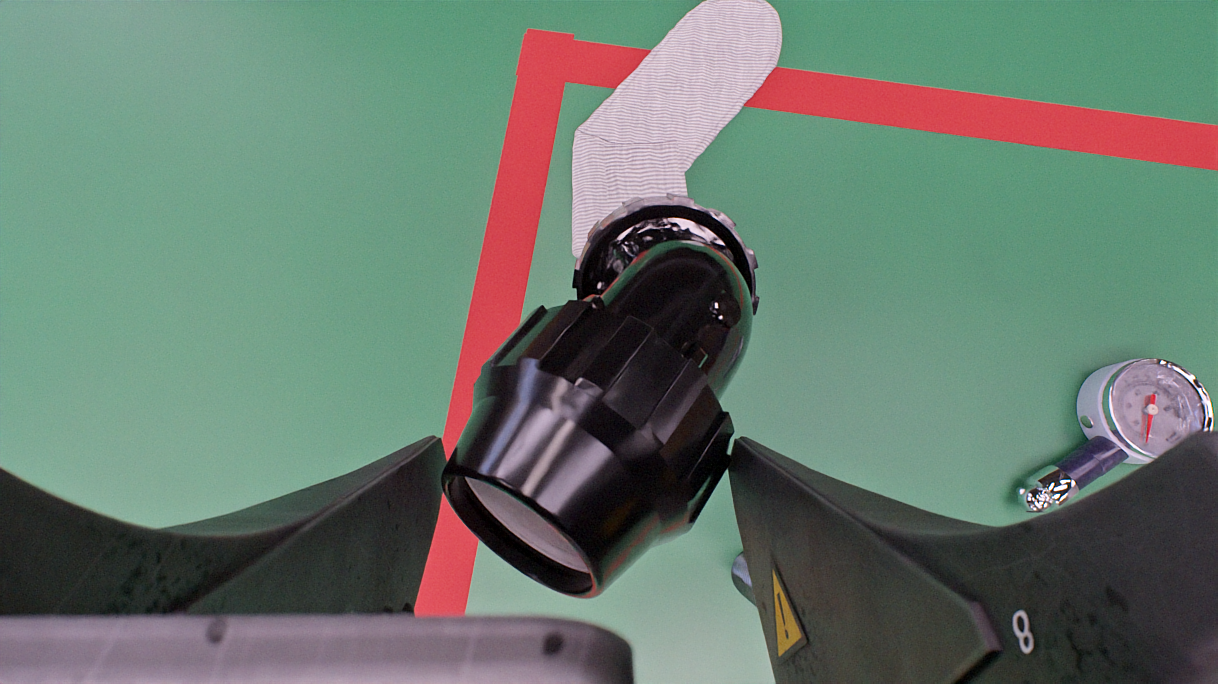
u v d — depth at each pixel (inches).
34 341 15.33
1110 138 16.18
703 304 6.25
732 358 6.42
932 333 15.17
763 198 15.93
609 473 4.98
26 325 15.41
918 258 15.57
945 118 16.34
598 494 4.93
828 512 3.76
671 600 13.97
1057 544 2.06
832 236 15.71
